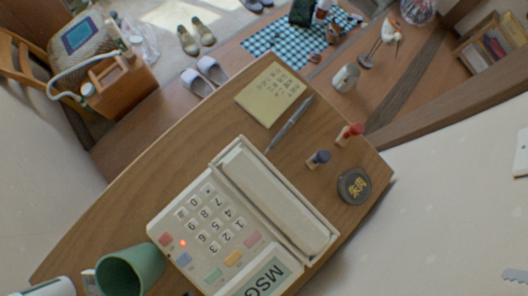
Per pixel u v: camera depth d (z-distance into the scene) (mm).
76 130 988
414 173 321
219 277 265
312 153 351
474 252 124
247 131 349
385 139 527
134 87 980
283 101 358
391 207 307
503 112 193
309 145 353
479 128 230
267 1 1486
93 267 269
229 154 308
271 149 346
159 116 1070
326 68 1041
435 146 319
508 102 191
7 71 495
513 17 688
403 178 342
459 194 193
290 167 342
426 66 1141
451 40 1276
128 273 257
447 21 1242
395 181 360
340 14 1372
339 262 302
